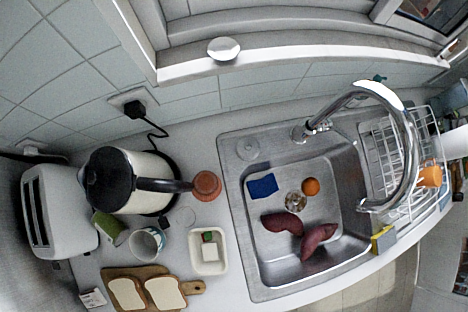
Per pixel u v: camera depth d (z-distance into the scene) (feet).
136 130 1.637
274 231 1.846
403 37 0.990
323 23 0.943
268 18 0.899
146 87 1.047
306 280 1.436
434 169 1.233
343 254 1.613
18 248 0.827
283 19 0.906
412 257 3.907
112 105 1.053
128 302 1.276
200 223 1.563
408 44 1.034
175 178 1.550
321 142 1.669
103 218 1.385
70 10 0.380
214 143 1.686
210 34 0.951
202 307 1.408
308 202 2.118
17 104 0.630
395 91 1.791
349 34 1.013
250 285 1.439
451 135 1.224
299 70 1.221
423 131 1.678
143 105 1.147
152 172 1.171
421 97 1.787
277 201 2.128
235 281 1.461
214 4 0.854
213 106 1.556
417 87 1.817
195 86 1.189
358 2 0.835
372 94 0.638
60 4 0.331
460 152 1.080
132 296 1.292
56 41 0.467
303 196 2.118
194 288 1.397
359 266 1.439
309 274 1.493
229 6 0.887
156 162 1.313
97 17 0.474
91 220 1.359
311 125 1.322
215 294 1.437
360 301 3.773
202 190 1.351
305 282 1.432
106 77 0.830
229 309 1.403
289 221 1.845
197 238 1.522
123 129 1.533
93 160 0.932
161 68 0.959
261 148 1.665
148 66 0.891
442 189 1.496
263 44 0.980
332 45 0.987
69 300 1.168
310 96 1.734
